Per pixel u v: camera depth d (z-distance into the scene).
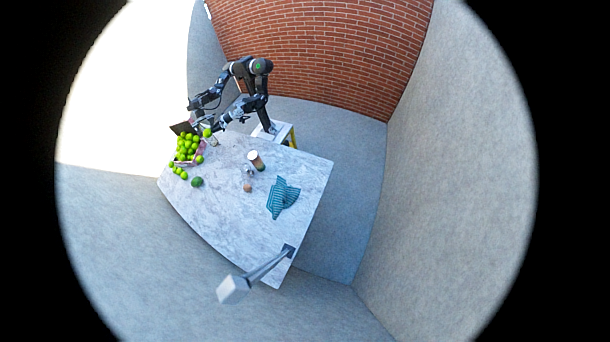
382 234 0.995
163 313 0.105
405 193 0.866
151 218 0.480
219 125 0.637
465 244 0.197
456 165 0.369
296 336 0.260
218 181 0.776
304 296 0.626
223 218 0.678
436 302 0.176
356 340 0.246
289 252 0.575
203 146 0.892
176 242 0.494
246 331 0.219
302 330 0.303
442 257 0.292
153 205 0.626
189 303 0.210
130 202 0.391
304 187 0.709
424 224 0.523
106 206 0.178
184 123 0.759
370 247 1.105
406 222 0.717
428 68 0.579
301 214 0.655
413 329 0.167
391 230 0.876
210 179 0.789
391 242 0.797
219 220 0.675
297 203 0.679
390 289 0.513
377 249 0.955
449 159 0.431
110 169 0.351
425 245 0.444
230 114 0.627
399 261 0.594
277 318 0.348
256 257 0.584
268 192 0.717
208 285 0.362
